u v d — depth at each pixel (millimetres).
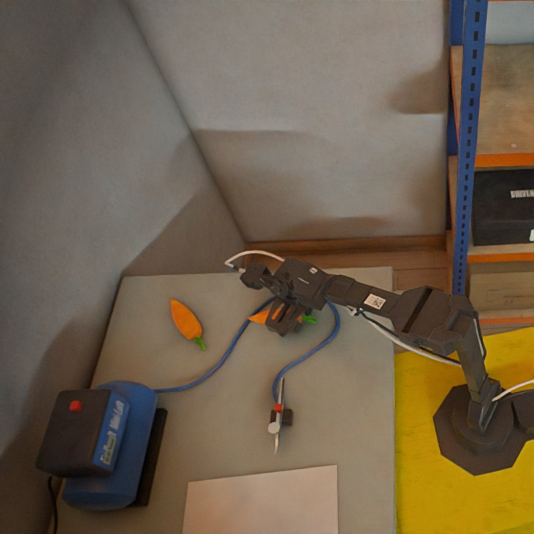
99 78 1219
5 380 910
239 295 1237
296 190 1961
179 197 1601
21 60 979
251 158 1817
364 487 1025
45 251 1020
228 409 1098
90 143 1175
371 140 1782
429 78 1593
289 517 992
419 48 1508
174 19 1395
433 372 1284
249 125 1699
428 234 2230
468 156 1285
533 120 1348
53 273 1040
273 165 1850
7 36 947
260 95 1607
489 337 1335
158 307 1216
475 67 1079
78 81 1142
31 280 981
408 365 1292
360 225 2154
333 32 1452
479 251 1643
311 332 1192
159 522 987
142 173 1392
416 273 2207
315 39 1466
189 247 1656
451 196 1754
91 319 1153
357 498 1015
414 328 870
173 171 1569
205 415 1091
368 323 1206
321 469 1037
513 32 1484
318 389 1124
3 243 918
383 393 1122
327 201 2021
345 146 1797
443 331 852
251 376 1136
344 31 1452
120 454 937
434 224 2177
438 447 1193
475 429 1084
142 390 1007
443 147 1828
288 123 1702
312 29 1441
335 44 1482
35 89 1012
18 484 929
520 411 1183
